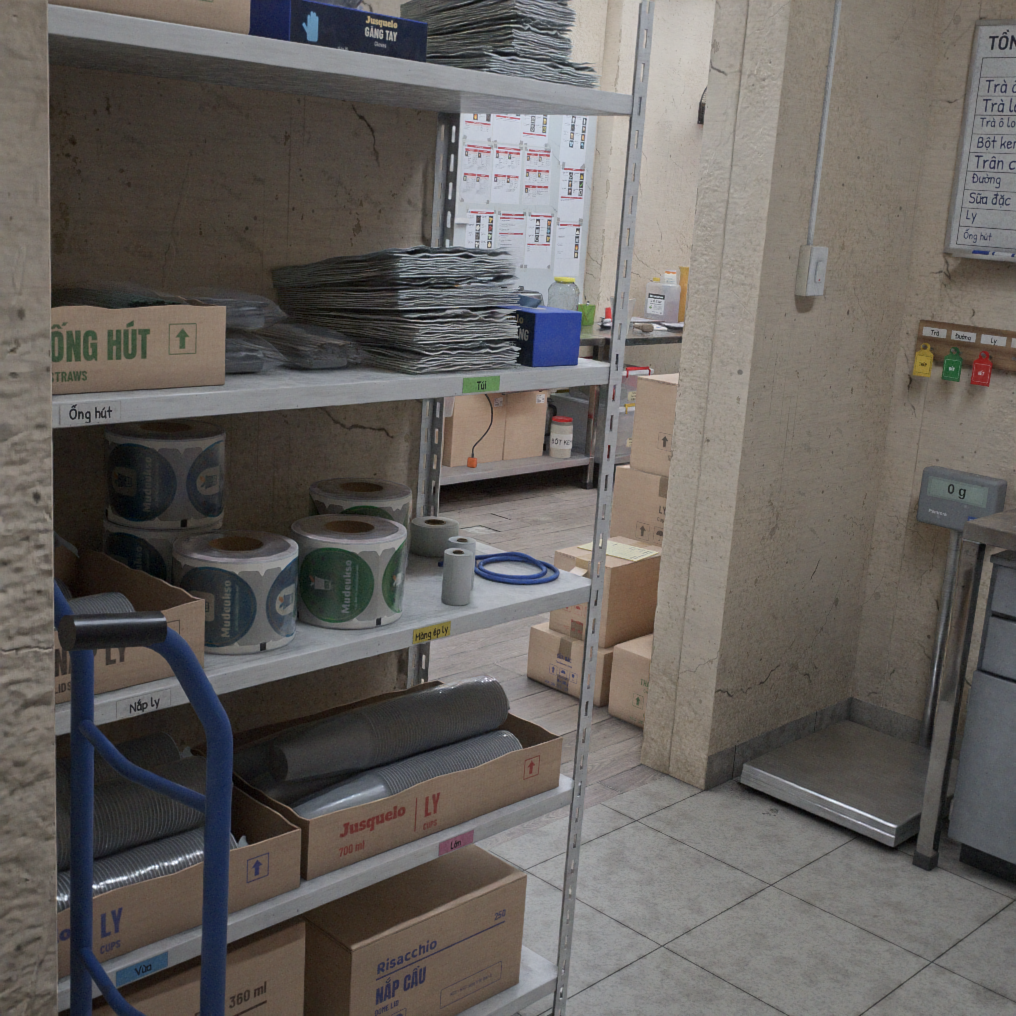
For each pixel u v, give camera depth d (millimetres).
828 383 3535
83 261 1973
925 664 3818
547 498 6751
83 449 2037
